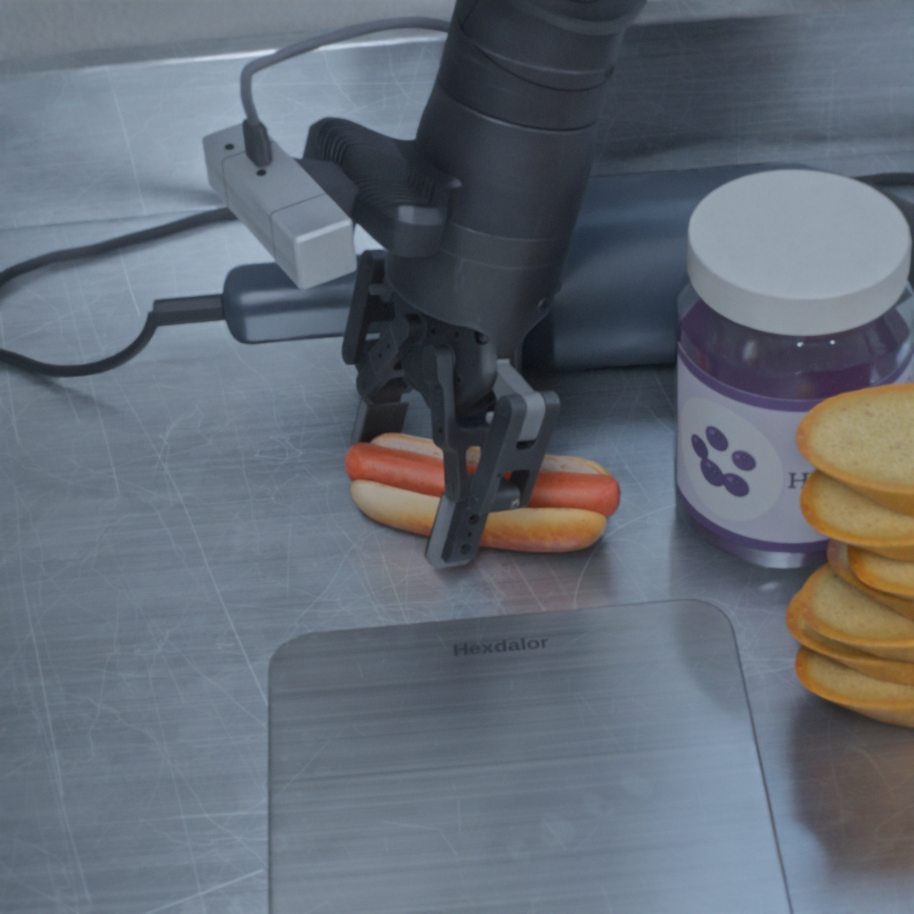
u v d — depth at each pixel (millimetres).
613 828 846
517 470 937
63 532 1023
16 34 1164
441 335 944
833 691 890
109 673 952
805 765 887
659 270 1026
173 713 931
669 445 1043
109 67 1153
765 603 959
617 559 986
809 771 884
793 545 955
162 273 1175
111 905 854
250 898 853
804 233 907
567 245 917
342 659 925
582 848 840
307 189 848
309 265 833
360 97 1175
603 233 1029
